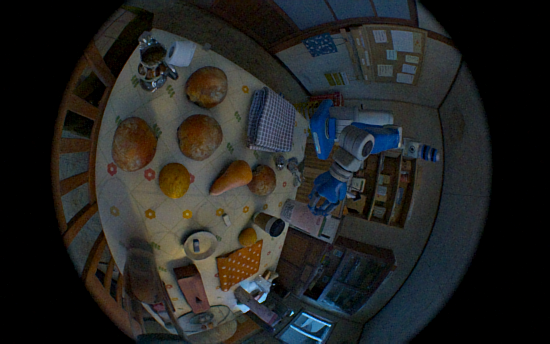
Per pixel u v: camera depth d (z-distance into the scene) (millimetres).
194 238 263
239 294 386
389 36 345
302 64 1266
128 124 105
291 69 1415
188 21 415
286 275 1589
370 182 1412
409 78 621
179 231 237
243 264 413
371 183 1400
